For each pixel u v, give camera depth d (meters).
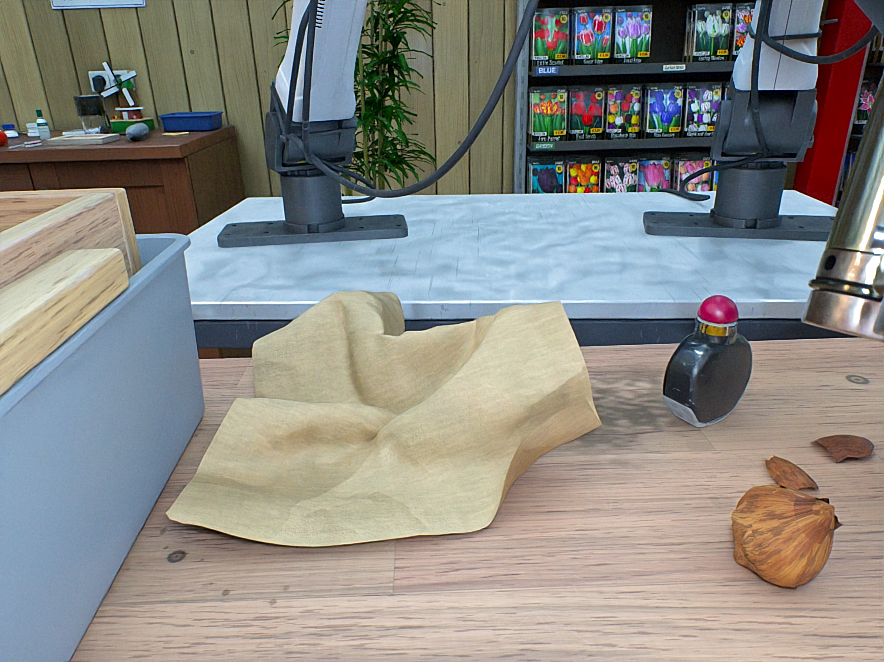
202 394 0.377
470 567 0.267
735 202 0.642
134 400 0.280
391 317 0.404
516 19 2.097
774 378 0.413
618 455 0.338
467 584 0.258
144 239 0.350
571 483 0.317
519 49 0.339
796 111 0.573
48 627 0.210
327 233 0.668
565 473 0.325
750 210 0.637
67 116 2.179
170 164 1.728
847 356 0.440
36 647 0.203
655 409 0.381
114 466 0.260
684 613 0.242
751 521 0.252
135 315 0.282
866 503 0.298
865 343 0.458
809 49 0.548
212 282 0.557
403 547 0.278
